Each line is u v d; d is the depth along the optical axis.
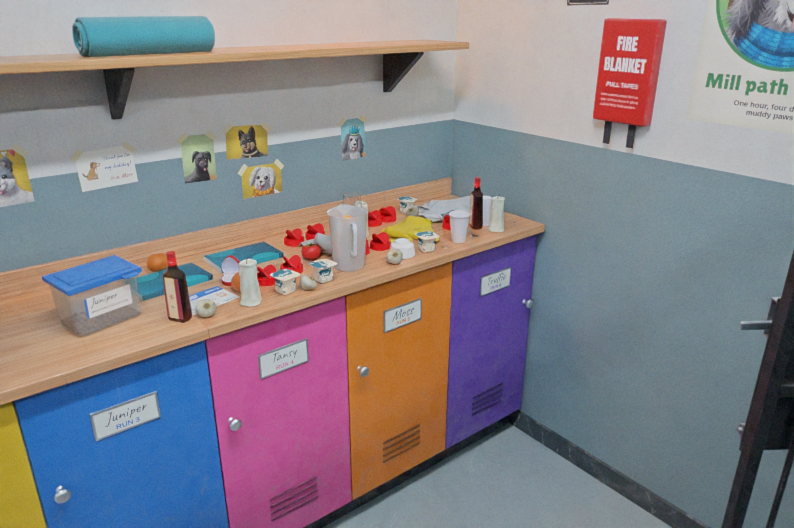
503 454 2.438
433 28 2.274
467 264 2.061
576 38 1.955
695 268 1.825
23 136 1.575
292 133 2.044
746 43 1.578
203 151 1.875
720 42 1.626
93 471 1.455
